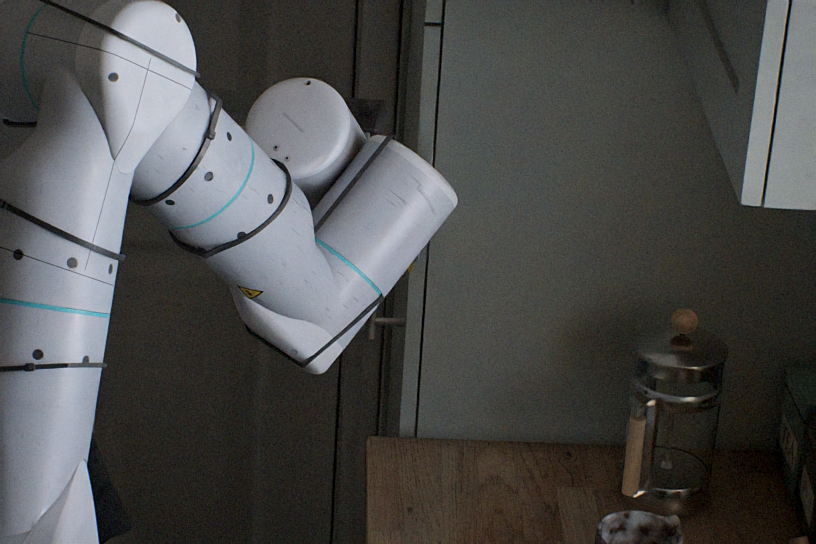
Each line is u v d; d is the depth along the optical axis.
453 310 2.437
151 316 3.201
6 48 1.681
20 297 1.617
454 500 2.385
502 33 2.299
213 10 3.004
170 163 1.779
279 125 1.991
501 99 2.331
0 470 1.614
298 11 3.003
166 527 3.356
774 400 2.495
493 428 2.502
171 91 1.664
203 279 3.178
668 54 2.314
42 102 1.656
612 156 2.362
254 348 3.237
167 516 3.347
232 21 3.011
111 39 1.618
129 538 3.362
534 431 2.505
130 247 3.162
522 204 2.384
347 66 3.039
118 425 3.279
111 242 1.650
